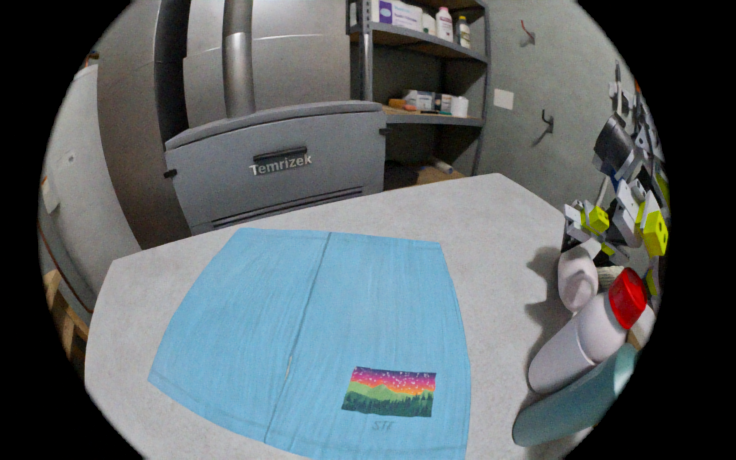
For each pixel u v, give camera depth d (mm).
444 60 1162
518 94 825
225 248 339
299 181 515
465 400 146
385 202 463
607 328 63
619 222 78
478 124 1079
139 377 120
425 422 134
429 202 464
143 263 292
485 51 869
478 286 273
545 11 317
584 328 90
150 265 291
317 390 169
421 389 166
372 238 363
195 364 168
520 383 144
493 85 952
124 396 80
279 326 229
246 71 392
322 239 362
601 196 493
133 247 601
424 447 111
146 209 428
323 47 494
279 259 322
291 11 390
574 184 682
